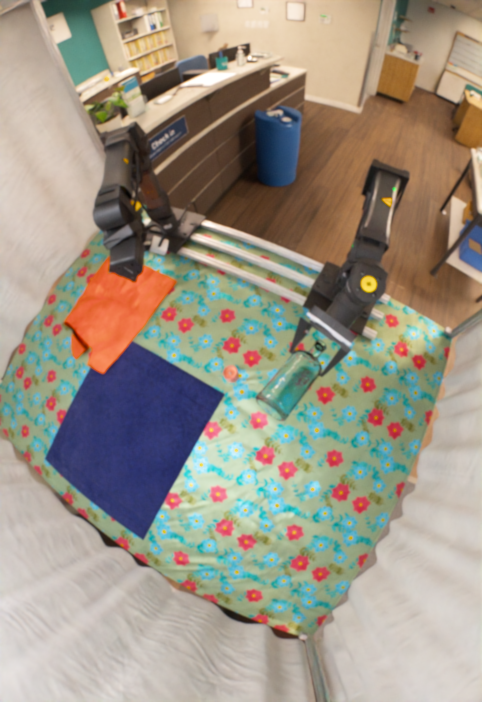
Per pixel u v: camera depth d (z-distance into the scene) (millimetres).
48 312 828
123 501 651
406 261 1842
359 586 535
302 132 2375
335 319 499
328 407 712
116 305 798
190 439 696
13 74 227
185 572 598
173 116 1046
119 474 672
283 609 561
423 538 456
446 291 1768
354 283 420
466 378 611
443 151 2368
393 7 1112
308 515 637
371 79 2565
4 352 757
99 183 807
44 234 700
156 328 789
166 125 1054
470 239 1641
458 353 724
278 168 1872
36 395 744
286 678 359
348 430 693
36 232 667
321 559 601
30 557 359
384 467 662
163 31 1627
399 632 309
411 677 199
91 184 769
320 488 655
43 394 744
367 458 671
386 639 320
